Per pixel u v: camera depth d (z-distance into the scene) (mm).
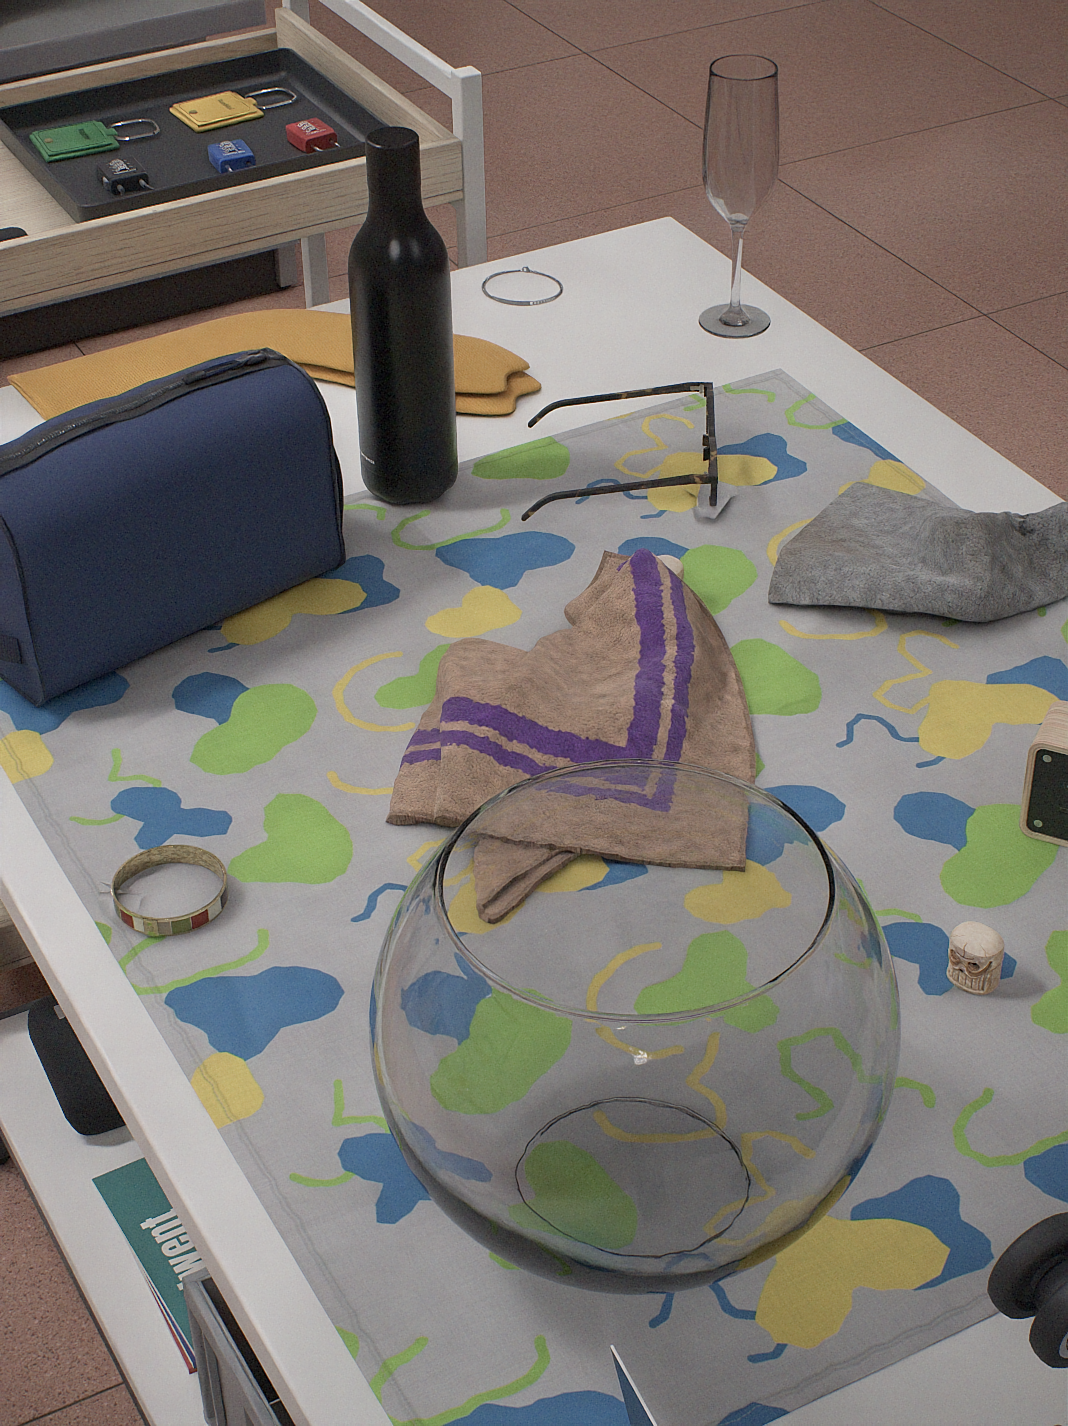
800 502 1726
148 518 1511
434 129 2037
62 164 2095
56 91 2215
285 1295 1157
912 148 4046
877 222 3817
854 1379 1110
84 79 2222
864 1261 1167
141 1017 1314
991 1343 1126
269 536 1584
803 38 4454
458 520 1714
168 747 1507
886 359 3454
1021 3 4585
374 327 1641
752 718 1520
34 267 1892
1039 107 4179
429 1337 1135
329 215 1996
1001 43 4421
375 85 2119
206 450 1528
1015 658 1567
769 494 1735
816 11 4565
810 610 1616
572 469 1768
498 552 1680
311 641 1597
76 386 1843
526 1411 1100
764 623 1604
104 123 2166
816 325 1943
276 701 1543
